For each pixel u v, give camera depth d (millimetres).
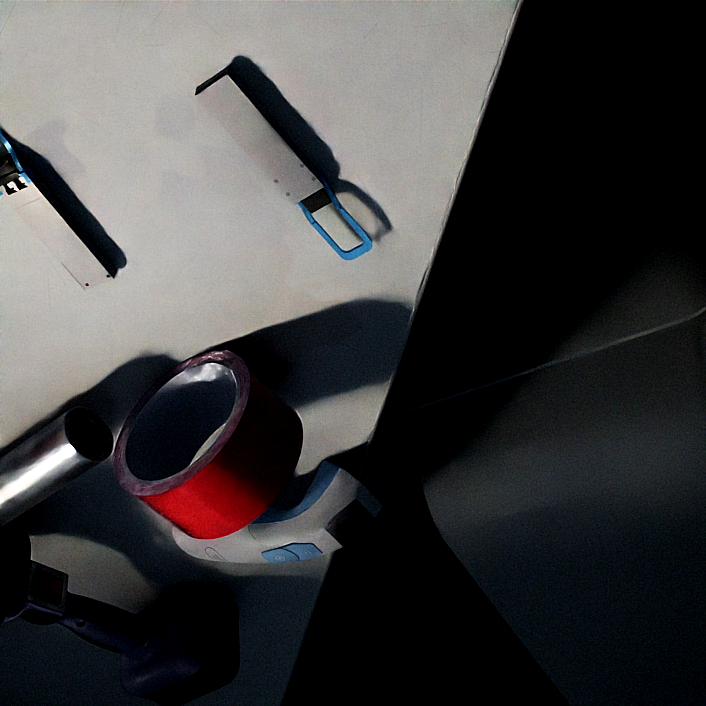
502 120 1024
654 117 917
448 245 922
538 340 785
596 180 887
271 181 454
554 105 1000
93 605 645
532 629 859
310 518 574
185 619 680
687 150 864
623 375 726
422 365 827
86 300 505
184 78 414
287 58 408
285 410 512
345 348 536
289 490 629
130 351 533
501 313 826
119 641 659
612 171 886
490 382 779
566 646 884
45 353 532
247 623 753
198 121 429
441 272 900
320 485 586
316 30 400
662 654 902
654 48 994
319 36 402
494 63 413
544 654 894
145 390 556
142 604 729
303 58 409
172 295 504
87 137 434
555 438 717
